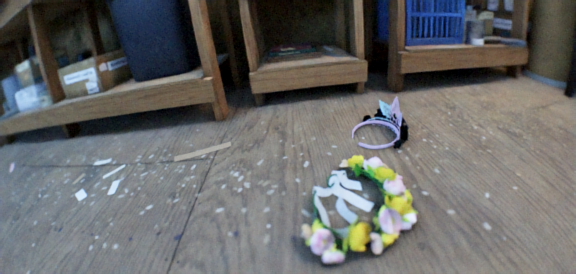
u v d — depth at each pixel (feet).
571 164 1.153
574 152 1.251
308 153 2.026
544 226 0.842
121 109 2.602
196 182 1.776
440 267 0.897
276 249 1.165
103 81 2.645
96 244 1.131
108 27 3.997
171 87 2.537
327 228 1.196
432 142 1.918
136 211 1.463
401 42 2.845
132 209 1.481
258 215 1.414
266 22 4.272
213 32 4.276
